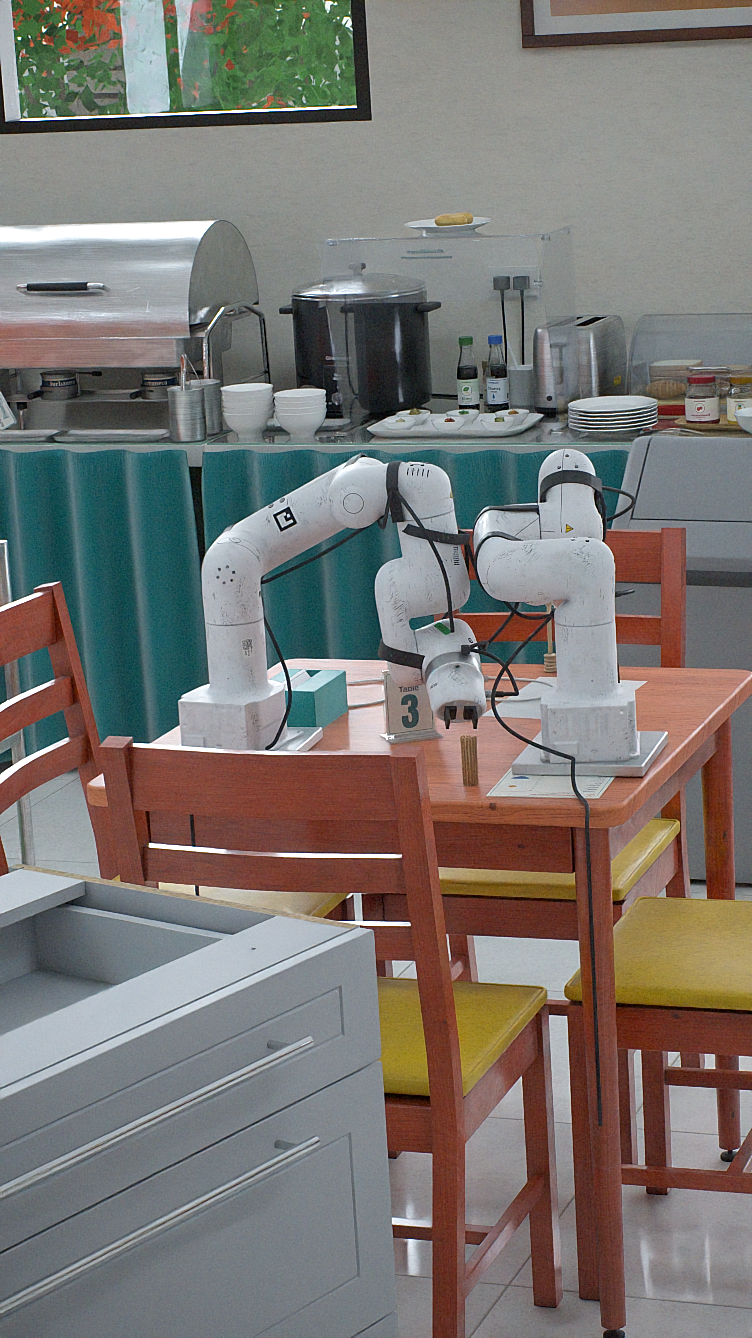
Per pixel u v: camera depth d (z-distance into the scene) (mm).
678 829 4985
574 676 4171
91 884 3577
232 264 7360
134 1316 3102
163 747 3848
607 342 7102
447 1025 3860
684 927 4471
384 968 4823
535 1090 4266
